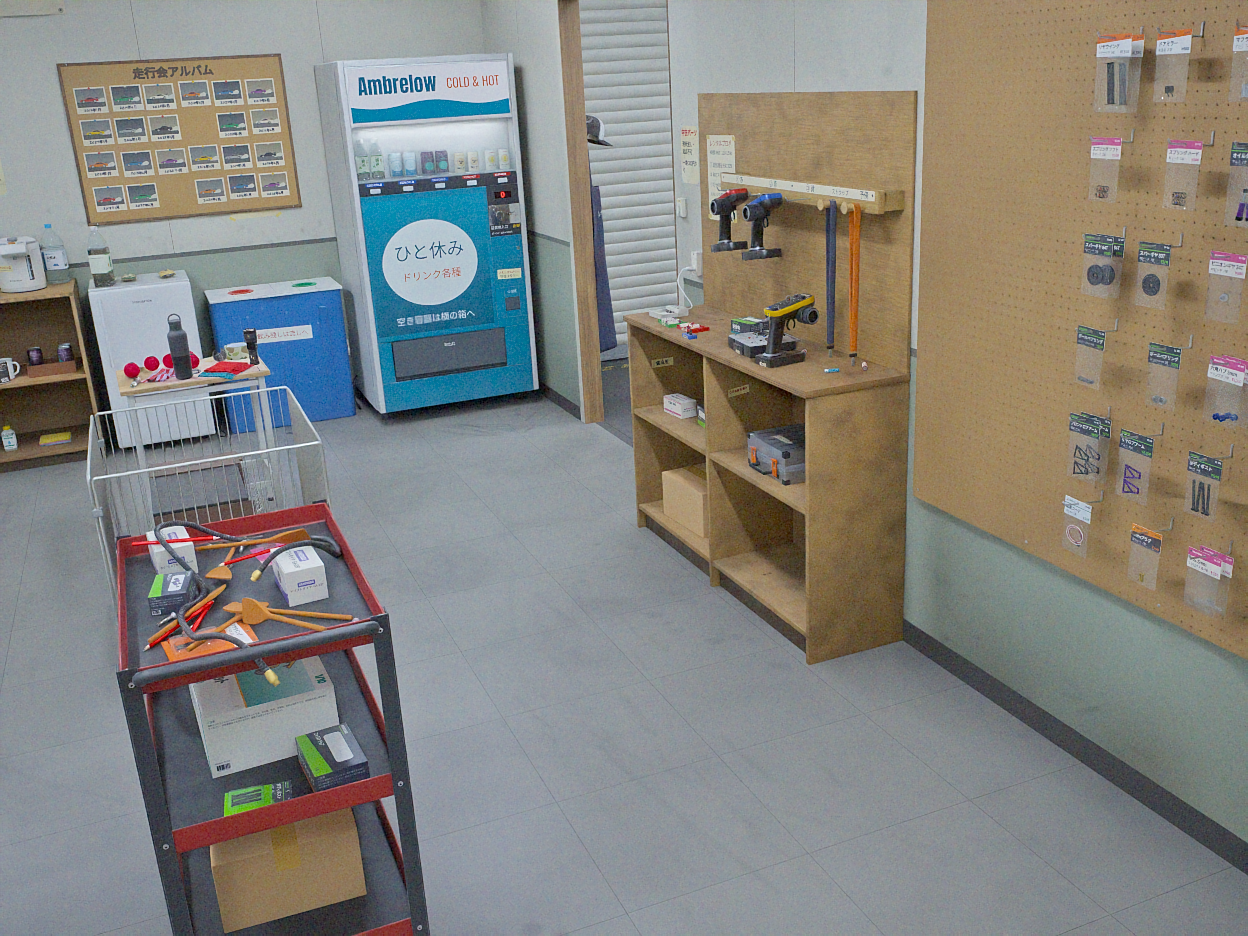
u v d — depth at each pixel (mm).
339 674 2605
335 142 5960
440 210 5931
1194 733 2579
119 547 2440
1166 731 2655
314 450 3940
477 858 2702
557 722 3251
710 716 3238
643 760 3049
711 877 2595
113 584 3592
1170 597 2547
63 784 3089
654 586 4073
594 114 6814
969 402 3070
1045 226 2704
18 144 5775
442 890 2602
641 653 3610
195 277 6264
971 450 3097
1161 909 2423
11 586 4382
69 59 5758
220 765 2235
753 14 3784
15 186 5820
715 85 4103
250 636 2094
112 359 5762
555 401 6404
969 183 2922
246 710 2228
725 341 3836
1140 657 2690
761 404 3911
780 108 3702
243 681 2326
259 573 2243
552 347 6297
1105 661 2798
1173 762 2651
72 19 5716
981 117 2841
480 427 6052
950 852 2632
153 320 5784
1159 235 2407
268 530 2596
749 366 3501
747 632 3705
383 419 6279
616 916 2491
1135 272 2482
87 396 6212
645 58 6840
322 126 6250
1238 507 2342
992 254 2889
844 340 3589
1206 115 2255
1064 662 2934
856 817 2772
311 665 2375
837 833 2718
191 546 2370
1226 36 2185
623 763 3041
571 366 6060
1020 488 2942
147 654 2052
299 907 2338
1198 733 2568
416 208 5882
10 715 3454
